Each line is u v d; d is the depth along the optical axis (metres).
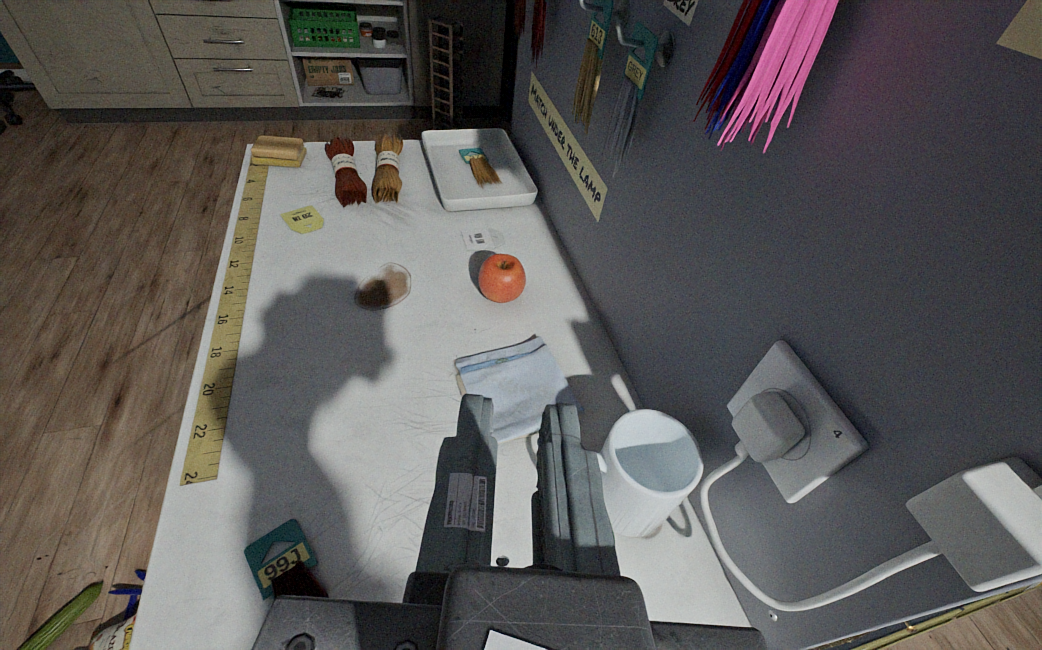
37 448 1.264
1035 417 0.200
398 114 2.730
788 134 0.302
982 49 0.202
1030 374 0.200
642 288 0.508
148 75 2.235
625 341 0.563
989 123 0.202
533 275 0.675
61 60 2.111
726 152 0.359
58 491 1.198
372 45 2.518
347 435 0.479
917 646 1.172
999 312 0.207
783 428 0.301
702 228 0.398
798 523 0.335
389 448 0.474
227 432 0.467
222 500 0.424
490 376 0.536
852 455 0.278
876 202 0.253
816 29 0.246
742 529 0.396
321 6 2.508
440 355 0.560
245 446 0.460
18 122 2.270
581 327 0.616
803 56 0.256
